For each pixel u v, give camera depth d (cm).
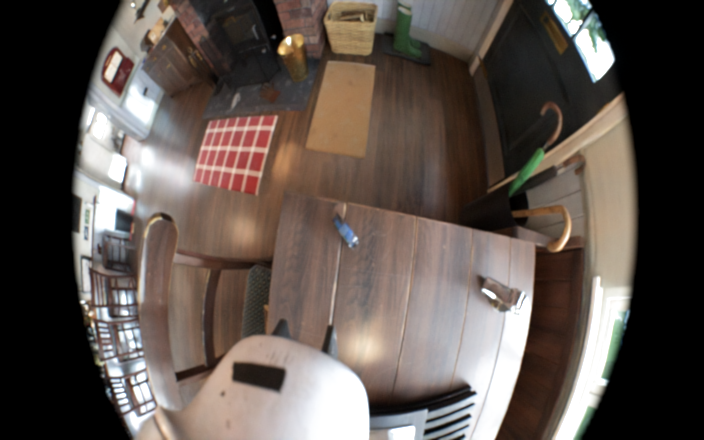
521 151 70.0
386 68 126.2
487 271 28.5
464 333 26.8
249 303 53.4
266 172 114.1
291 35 101.4
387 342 27.4
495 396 22.8
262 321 52.0
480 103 116.2
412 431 19.5
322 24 114.8
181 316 96.0
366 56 129.2
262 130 119.5
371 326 28.0
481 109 115.4
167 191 118.0
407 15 93.9
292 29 102.5
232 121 123.6
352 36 112.5
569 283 26.7
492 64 90.6
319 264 30.0
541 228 52.2
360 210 31.3
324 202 31.7
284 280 29.7
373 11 111.3
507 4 50.7
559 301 30.6
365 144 114.1
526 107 60.9
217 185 114.0
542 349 32.8
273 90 124.1
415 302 28.4
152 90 126.0
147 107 125.2
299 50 100.0
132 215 116.4
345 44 120.8
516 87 67.4
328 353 6.9
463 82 124.4
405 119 117.4
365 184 110.3
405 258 29.7
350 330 28.0
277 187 111.9
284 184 112.1
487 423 21.3
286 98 122.8
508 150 83.5
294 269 30.0
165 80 107.4
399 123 116.9
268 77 128.6
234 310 98.7
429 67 126.7
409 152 113.1
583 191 23.3
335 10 114.6
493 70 90.7
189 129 129.0
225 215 110.2
